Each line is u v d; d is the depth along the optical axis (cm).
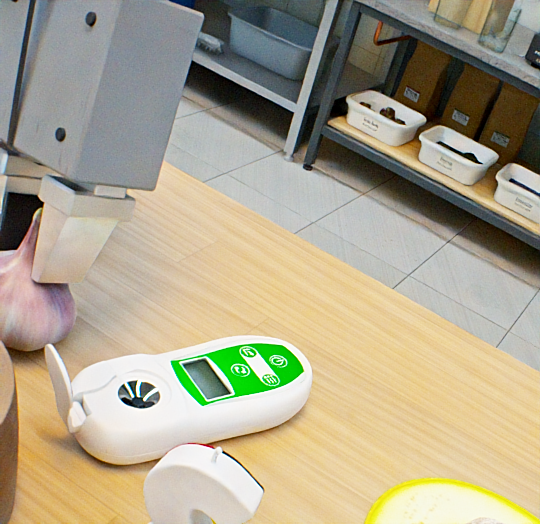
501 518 33.0
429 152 251.7
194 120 262.7
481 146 262.6
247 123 275.7
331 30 239.4
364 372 45.9
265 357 40.4
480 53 223.6
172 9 32.3
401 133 254.5
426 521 31.4
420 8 238.9
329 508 36.7
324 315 49.0
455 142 265.0
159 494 26.8
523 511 33.9
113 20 30.4
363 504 37.7
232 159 249.5
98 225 35.1
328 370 44.9
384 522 30.5
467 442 44.2
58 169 32.3
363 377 45.5
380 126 254.2
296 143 259.0
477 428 45.5
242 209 55.7
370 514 30.6
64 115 32.1
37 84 33.3
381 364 47.1
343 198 255.1
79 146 31.5
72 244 34.8
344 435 41.1
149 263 46.7
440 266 241.8
